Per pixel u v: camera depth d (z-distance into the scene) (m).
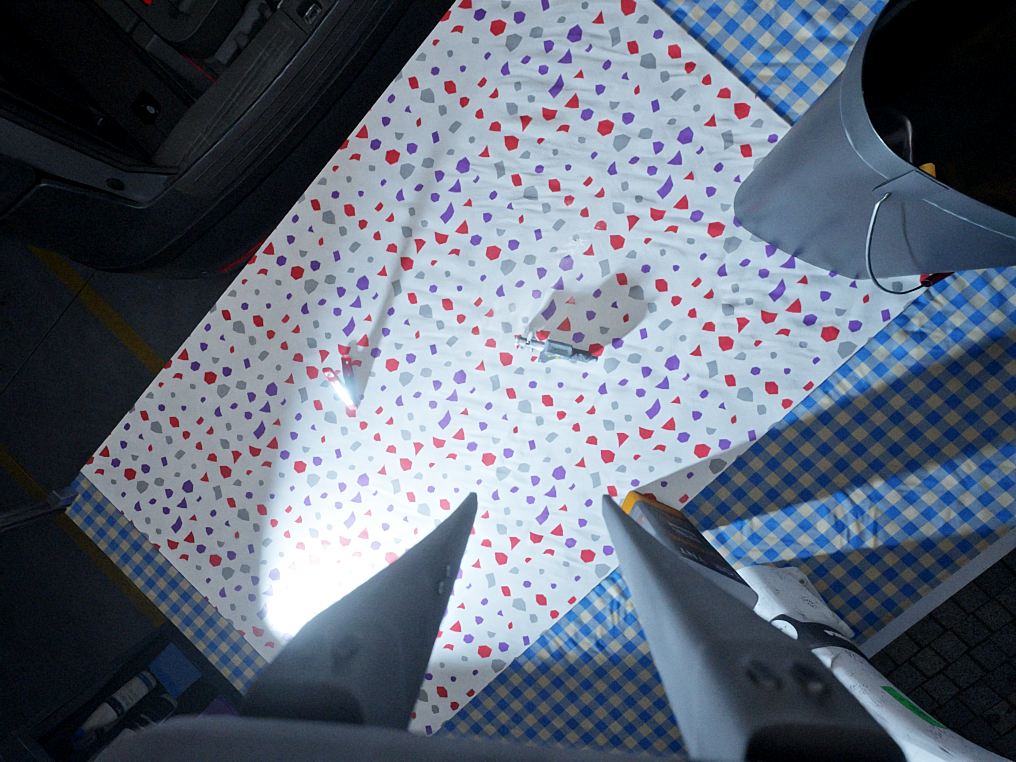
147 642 1.316
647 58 0.531
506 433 0.589
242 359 0.630
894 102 0.490
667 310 0.551
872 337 0.525
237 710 1.359
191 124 0.752
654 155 0.538
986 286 0.506
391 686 0.054
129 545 0.680
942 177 0.468
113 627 1.638
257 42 0.727
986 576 1.251
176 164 0.761
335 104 0.817
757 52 0.516
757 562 0.562
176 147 0.759
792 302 0.531
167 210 0.787
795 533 0.553
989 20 0.388
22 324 1.586
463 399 0.593
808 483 0.546
